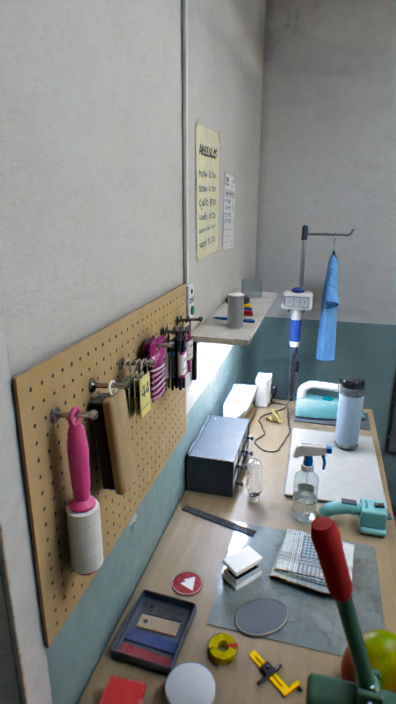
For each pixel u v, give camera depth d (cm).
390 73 207.7
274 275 246.9
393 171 218.4
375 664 77.0
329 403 185.4
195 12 115.0
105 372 78.4
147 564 113.7
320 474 148.3
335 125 219.3
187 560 114.3
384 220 225.4
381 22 203.2
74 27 64.3
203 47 123.9
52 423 63.7
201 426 157.2
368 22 204.5
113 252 81.7
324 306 199.5
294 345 200.7
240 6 162.7
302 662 89.1
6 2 51.1
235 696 82.9
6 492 56.5
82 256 71.4
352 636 62.5
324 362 253.3
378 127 214.9
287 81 219.3
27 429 58.2
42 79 58.3
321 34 210.3
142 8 85.1
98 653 89.5
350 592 60.8
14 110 53.8
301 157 227.1
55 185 62.9
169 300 107.9
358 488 141.1
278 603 101.6
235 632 95.2
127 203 85.7
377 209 224.8
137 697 79.4
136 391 83.3
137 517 104.3
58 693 75.3
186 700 78.9
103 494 81.6
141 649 90.9
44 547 64.3
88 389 73.0
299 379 259.8
